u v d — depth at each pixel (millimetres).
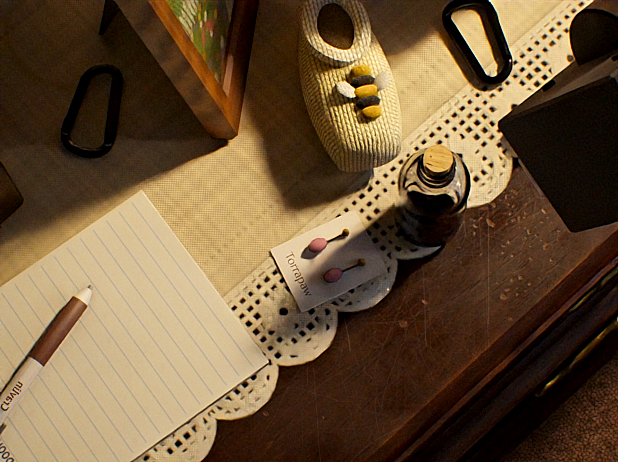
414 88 940
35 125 939
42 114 941
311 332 897
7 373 889
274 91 942
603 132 573
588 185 602
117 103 936
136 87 945
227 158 930
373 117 887
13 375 889
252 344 890
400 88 940
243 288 906
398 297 903
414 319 899
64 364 890
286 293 904
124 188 926
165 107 940
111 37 955
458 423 1125
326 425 882
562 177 613
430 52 947
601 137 576
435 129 932
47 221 921
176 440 882
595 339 1293
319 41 903
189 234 916
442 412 890
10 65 951
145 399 882
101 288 902
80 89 939
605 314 1170
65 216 922
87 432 878
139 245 910
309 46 905
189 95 872
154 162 930
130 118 939
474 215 917
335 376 890
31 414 882
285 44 951
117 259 907
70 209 923
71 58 951
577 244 910
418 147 930
